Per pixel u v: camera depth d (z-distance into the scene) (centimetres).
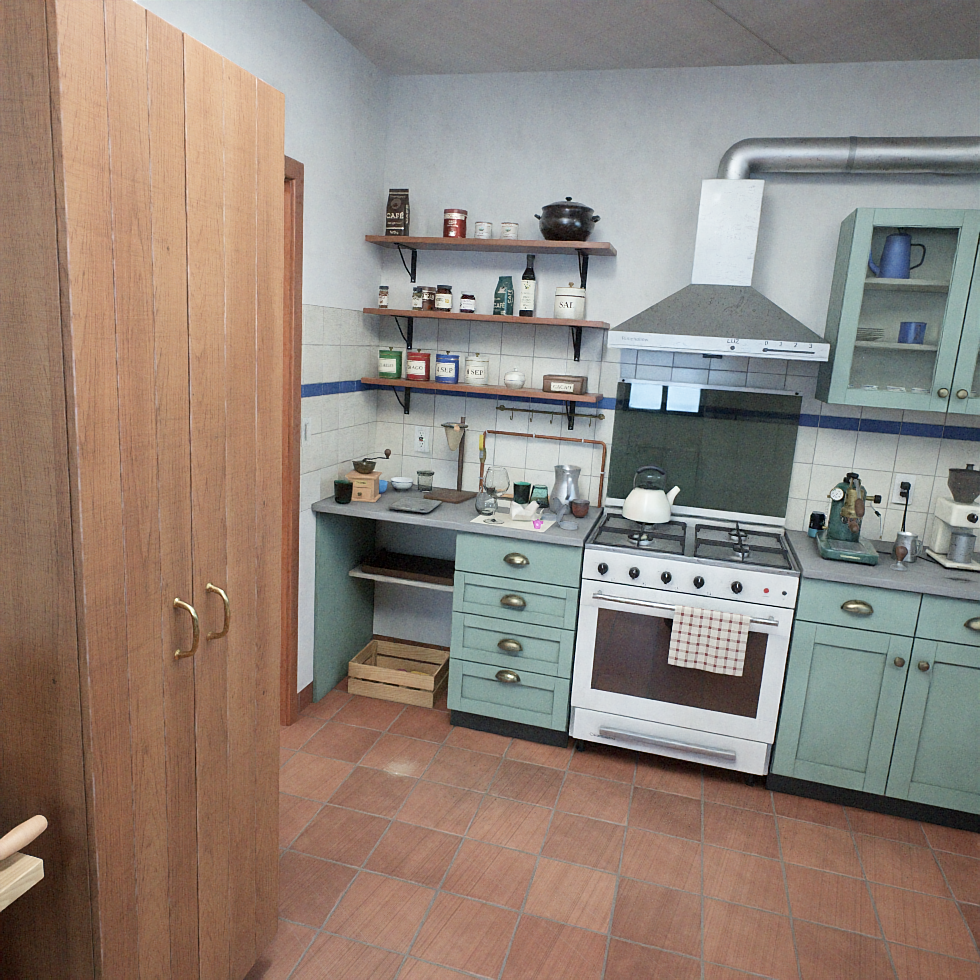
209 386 136.2
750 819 262.3
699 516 321.9
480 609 292.2
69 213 102.5
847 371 266.3
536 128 312.0
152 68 114.1
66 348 106.0
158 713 132.9
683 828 254.9
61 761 120.2
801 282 295.0
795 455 307.0
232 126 134.0
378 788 266.1
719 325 266.3
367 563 341.9
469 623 294.6
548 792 270.3
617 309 316.0
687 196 300.8
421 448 349.8
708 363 309.9
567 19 256.6
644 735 281.1
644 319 273.8
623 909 216.5
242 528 151.7
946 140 260.5
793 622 262.7
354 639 354.6
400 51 295.7
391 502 313.3
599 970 194.8
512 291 318.5
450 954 196.7
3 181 103.7
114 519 117.2
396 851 234.4
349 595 343.4
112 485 116.0
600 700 284.9
